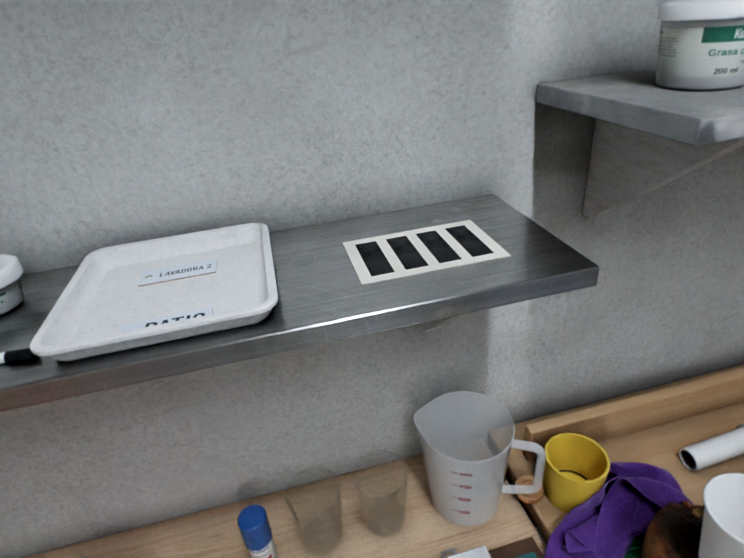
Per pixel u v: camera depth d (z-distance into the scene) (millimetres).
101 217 485
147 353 354
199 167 486
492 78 515
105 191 475
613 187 557
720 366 851
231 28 436
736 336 822
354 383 667
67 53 416
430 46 484
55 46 411
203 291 420
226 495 709
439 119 522
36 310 423
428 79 499
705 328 793
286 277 438
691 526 513
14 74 414
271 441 680
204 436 647
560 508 642
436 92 507
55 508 644
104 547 672
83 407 582
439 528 656
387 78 489
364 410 695
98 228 490
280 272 447
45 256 490
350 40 464
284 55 457
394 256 454
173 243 491
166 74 441
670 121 366
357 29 461
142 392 592
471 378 717
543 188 593
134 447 628
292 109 481
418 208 557
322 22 451
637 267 693
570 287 412
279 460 701
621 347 765
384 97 497
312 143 501
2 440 577
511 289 397
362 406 691
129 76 435
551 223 621
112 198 479
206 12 426
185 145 473
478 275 412
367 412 698
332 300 397
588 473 673
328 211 540
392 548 637
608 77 524
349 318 373
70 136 446
